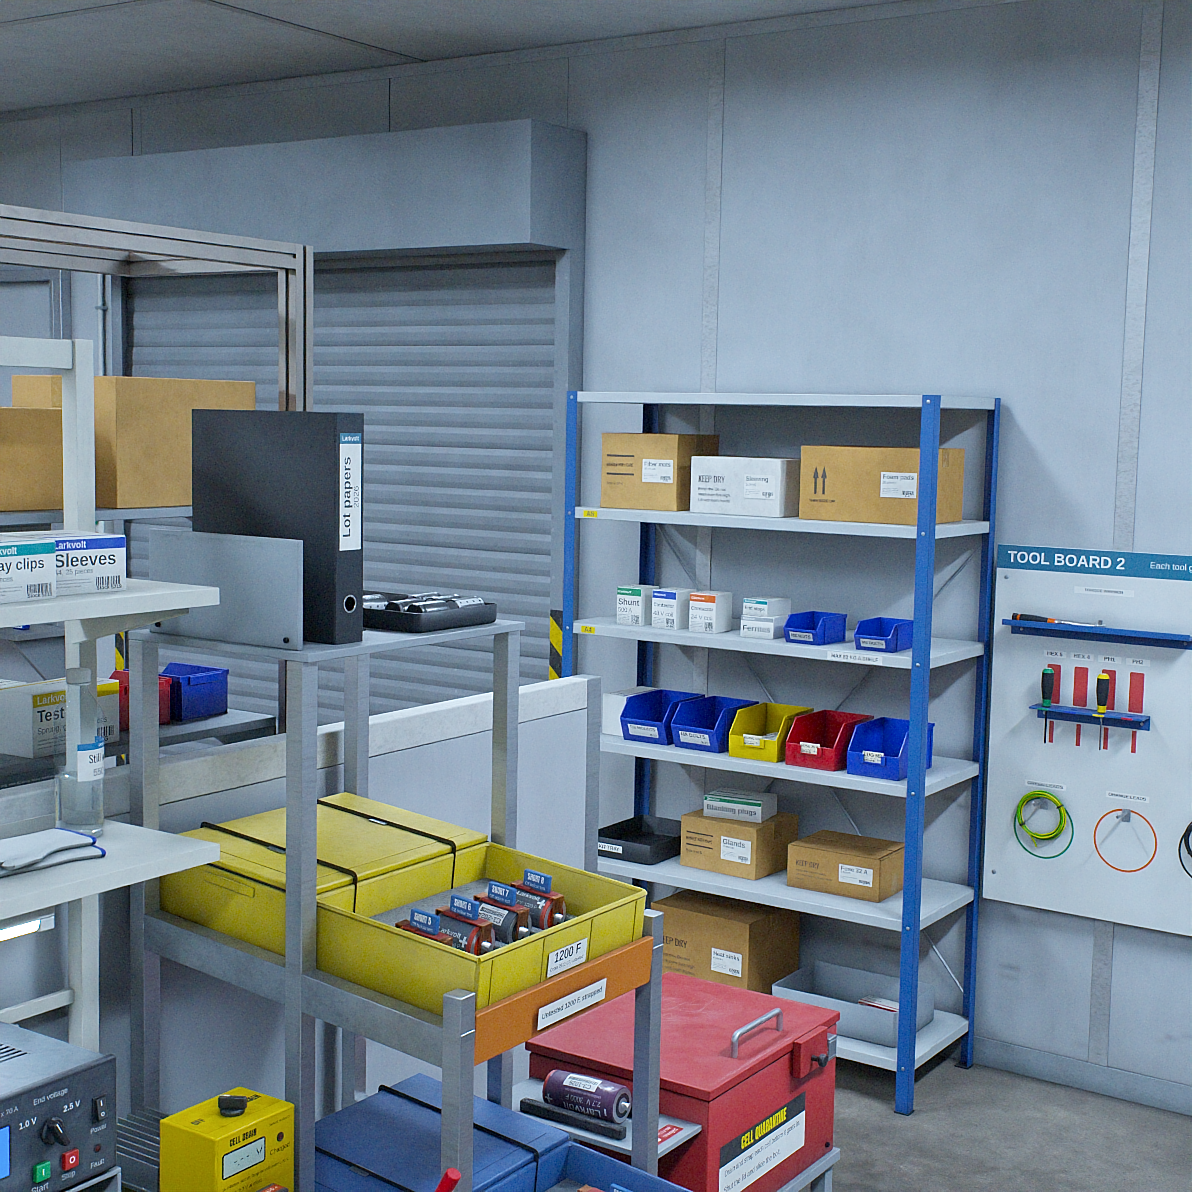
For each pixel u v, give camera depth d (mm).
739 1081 2850
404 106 5897
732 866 4965
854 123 4973
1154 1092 4686
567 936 2370
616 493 5069
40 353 2285
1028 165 4697
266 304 6302
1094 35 4574
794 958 5145
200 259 2686
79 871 2137
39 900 2049
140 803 2485
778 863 5023
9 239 2835
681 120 5292
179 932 2459
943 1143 4423
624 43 5384
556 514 5560
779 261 5140
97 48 5752
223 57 5844
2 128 7080
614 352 5492
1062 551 4671
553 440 5545
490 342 5743
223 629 2381
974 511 4855
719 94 5209
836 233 5030
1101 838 4670
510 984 2273
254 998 2776
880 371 4984
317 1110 2921
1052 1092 4775
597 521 5577
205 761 2649
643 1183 2570
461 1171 2202
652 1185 2561
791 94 5078
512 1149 2578
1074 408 4674
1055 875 4750
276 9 5122
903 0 4853
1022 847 4797
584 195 5498
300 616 2304
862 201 4977
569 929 2371
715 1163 2811
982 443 4827
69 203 6437
